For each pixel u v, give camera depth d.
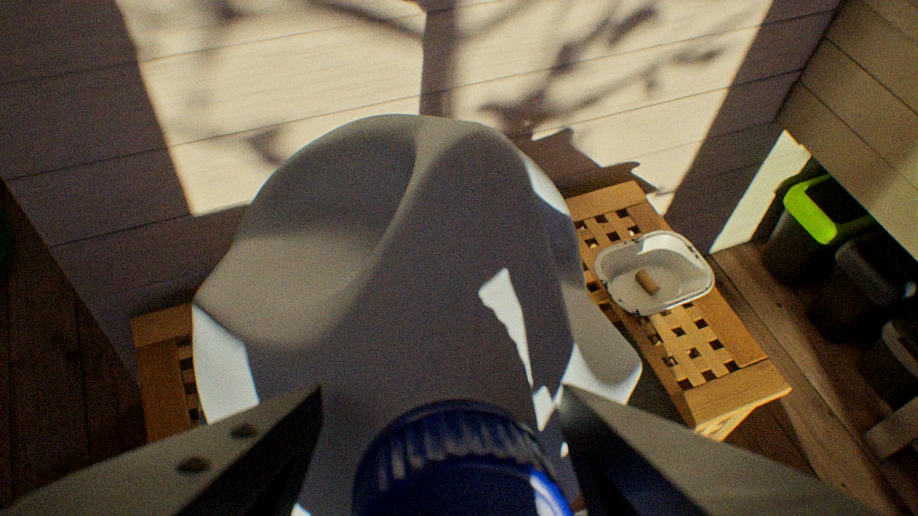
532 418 0.144
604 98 1.212
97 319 1.133
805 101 1.400
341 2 0.857
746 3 1.165
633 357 0.214
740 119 1.443
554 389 0.150
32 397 1.517
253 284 0.203
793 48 1.322
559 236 0.264
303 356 0.152
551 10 1.006
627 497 0.105
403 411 0.138
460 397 0.138
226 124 0.932
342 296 0.163
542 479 0.118
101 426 1.488
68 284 1.705
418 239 0.151
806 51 1.348
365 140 0.241
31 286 1.693
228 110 0.916
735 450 0.099
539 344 0.150
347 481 0.142
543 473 0.118
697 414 1.069
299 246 0.225
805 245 1.735
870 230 1.700
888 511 1.508
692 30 1.163
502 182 0.159
